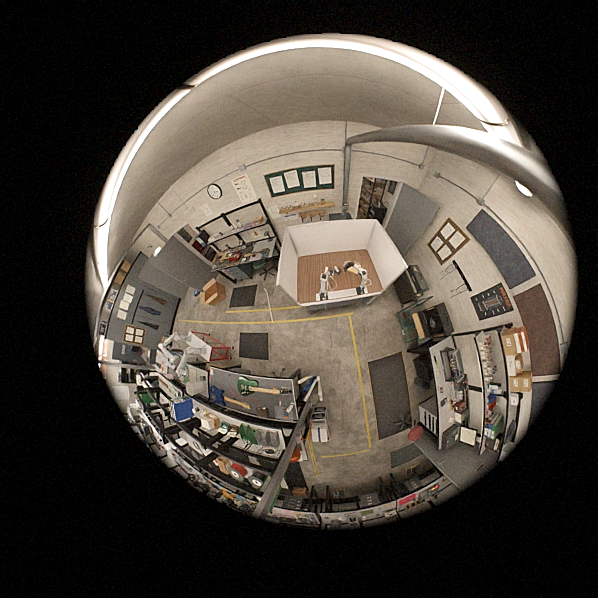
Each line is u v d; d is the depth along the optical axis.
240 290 2.628
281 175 1.250
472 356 0.810
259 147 0.784
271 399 0.964
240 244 2.276
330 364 1.851
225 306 2.384
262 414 0.775
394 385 1.547
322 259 1.980
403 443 0.767
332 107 0.344
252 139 0.651
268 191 1.434
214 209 1.307
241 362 1.744
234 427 0.402
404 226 1.924
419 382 1.372
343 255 2.021
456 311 1.259
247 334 2.072
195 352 1.002
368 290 1.677
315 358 1.909
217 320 2.171
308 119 0.570
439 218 1.354
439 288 1.646
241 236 2.086
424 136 0.166
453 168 0.698
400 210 1.865
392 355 1.867
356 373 1.747
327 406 1.419
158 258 0.872
